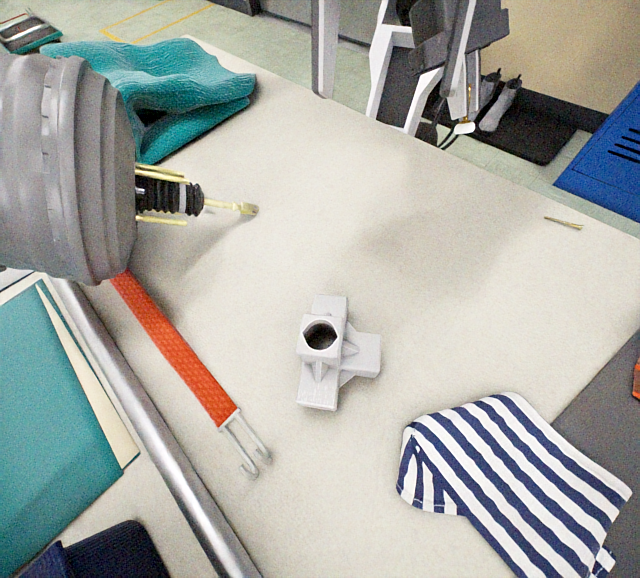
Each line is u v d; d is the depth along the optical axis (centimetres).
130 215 26.2
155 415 26.1
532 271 30.7
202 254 36.3
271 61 209.4
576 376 25.5
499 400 23.9
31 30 232.5
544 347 26.9
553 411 24.4
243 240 36.7
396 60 56.8
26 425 27.9
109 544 19.6
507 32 29.7
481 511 21.2
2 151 18.5
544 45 132.8
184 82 43.7
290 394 27.1
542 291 29.6
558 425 23.6
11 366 31.1
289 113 49.2
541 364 26.2
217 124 49.7
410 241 34.1
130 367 30.0
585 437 23.0
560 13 122.5
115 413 27.8
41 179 19.4
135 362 30.2
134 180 26.3
